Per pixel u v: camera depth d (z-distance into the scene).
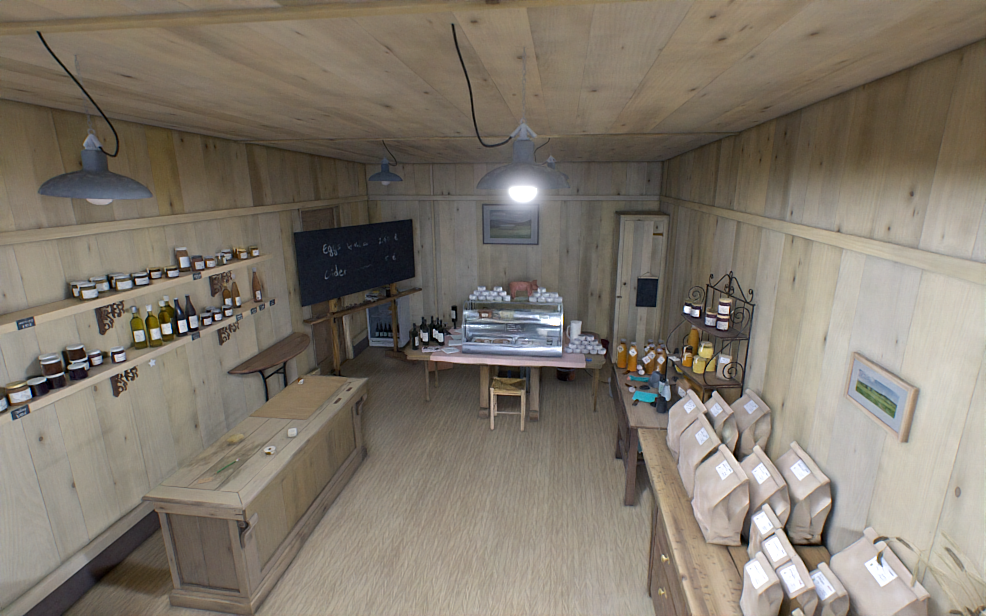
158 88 2.311
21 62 1.869
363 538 3.503
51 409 2.846
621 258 6.358
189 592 2.935
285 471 3.090
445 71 1.994
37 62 1.872
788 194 2.917
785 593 1.908
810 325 2.615
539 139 4.261
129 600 2.999
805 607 1.861
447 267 7.437
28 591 2.738
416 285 7.583
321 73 2.030
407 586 3.091
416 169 7.123
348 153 5.610
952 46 1.658
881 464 2.012
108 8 1.336
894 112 1.998
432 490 4.034
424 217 7.290
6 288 2.596
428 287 7.563
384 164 4.875
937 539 1.707
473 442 4.757
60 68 1.958
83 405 3.037
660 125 3.445
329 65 1.905
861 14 1.373
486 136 4.030
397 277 6.681
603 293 7.195
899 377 1.914
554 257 7.163
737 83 2.193
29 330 2.715
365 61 1.850
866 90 2.188
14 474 2.661
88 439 3.076
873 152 2.126
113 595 3.036
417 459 4.476
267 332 4.929
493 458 4.486
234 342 4.432
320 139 4.235
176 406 3.780
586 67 1.931
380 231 6.292
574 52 1.732
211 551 2.849
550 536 3.513
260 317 4.806
